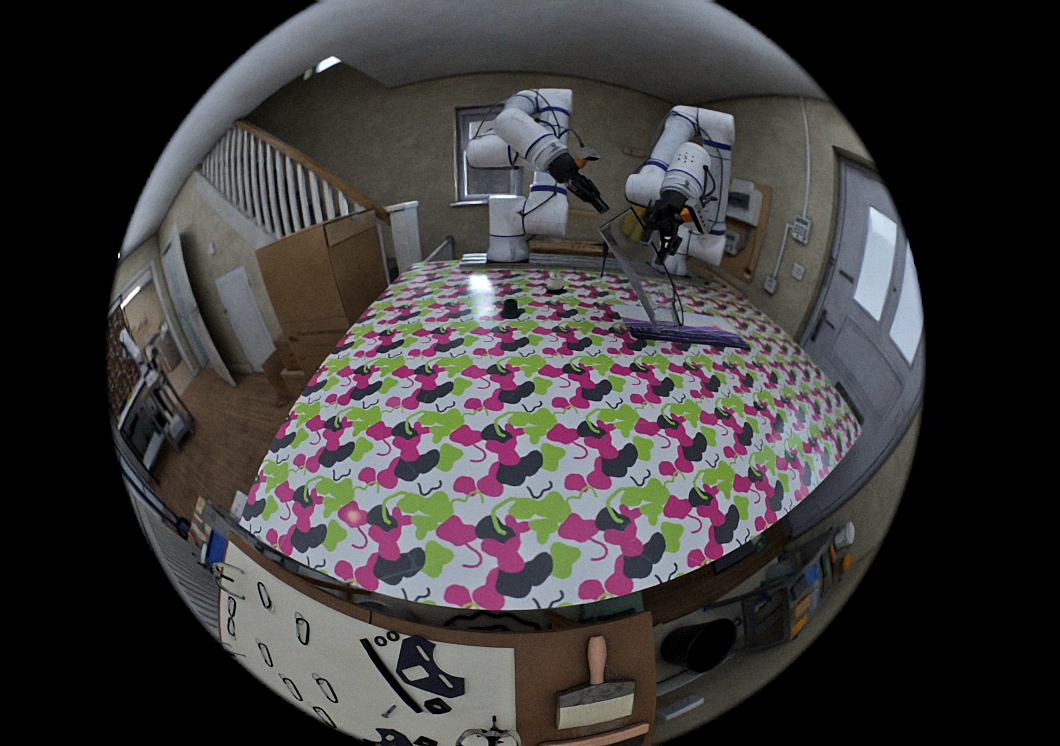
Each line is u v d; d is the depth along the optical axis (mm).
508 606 203
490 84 1239
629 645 201
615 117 1406
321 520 257
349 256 913
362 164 1603
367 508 290
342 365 547
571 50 746
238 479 886
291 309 895
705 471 331
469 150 576
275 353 1535
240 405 1405
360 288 1042
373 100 1179
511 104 652
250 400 1475
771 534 697
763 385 491
